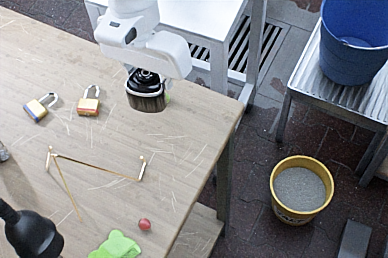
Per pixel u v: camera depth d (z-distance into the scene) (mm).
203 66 2064
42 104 1218
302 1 2464
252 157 2093
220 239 1941
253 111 2194
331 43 1611
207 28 1279
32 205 1099
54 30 1323
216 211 1810
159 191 1099
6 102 1226
